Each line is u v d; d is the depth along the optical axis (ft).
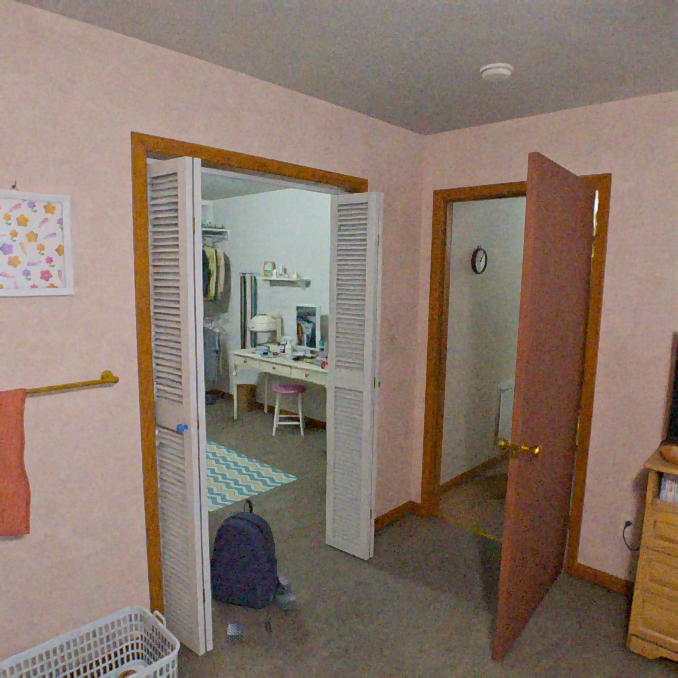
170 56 6.389
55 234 5.651
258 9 5.353
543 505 7.619
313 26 5.732
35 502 5.824
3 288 5.345
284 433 16.834
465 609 8.071
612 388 8.353
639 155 7.753
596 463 8.632
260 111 7.468
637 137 7.745
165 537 7.161
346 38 6.026
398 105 8.490
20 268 5.439
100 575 6.479
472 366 12.819
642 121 7.673
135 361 6.531
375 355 8.926
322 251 16.697
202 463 6.614
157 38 6.048
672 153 7.445
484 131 9.475
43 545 5.933
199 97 6.746
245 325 19.948
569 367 7.937
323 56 6.562
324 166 8.501
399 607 8.111
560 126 8.525
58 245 5.688
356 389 9.111
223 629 7.515
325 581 8.783
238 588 7.887
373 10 5.343
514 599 7.020
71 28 5.526
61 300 5.805
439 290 10.487
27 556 5.813
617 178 8.003
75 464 6.116
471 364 12.771
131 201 6.260
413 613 7.966
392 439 10.720
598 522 8.687
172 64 6.422
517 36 5.843
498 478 13.375
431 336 10.672
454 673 6.727
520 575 7.108
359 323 8.936
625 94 7.586
